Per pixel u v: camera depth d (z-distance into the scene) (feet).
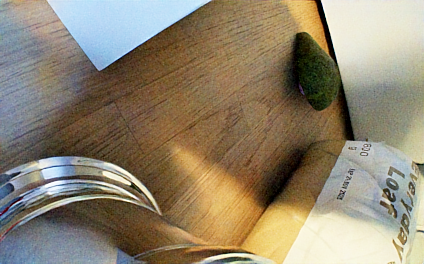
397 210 0.602
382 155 0.740
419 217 1.083
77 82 0.430
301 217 0.654
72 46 0.423
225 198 0.689
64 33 0.413
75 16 0.368
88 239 0.190
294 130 0.961
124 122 0.492
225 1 0.701
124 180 0.431
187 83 0.602
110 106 0.472
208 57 0.652
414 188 0.680
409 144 1.151
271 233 0.649
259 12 0.815
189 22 0.609
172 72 0.572
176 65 0.581
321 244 0.563
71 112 0.423
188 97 0.604
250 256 0.173
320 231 0.593
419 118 1.061
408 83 1.021
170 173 0.565
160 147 0.548
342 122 1.335
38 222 0.231
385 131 1.202
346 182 0.695
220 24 0.685
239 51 0.739
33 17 0.376
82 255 0.169
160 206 0.546
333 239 0.559
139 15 0.289
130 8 0.289
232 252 0.165
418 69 0.965
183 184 0.590
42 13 0.386
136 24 0.303
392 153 0.743
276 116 0.874
